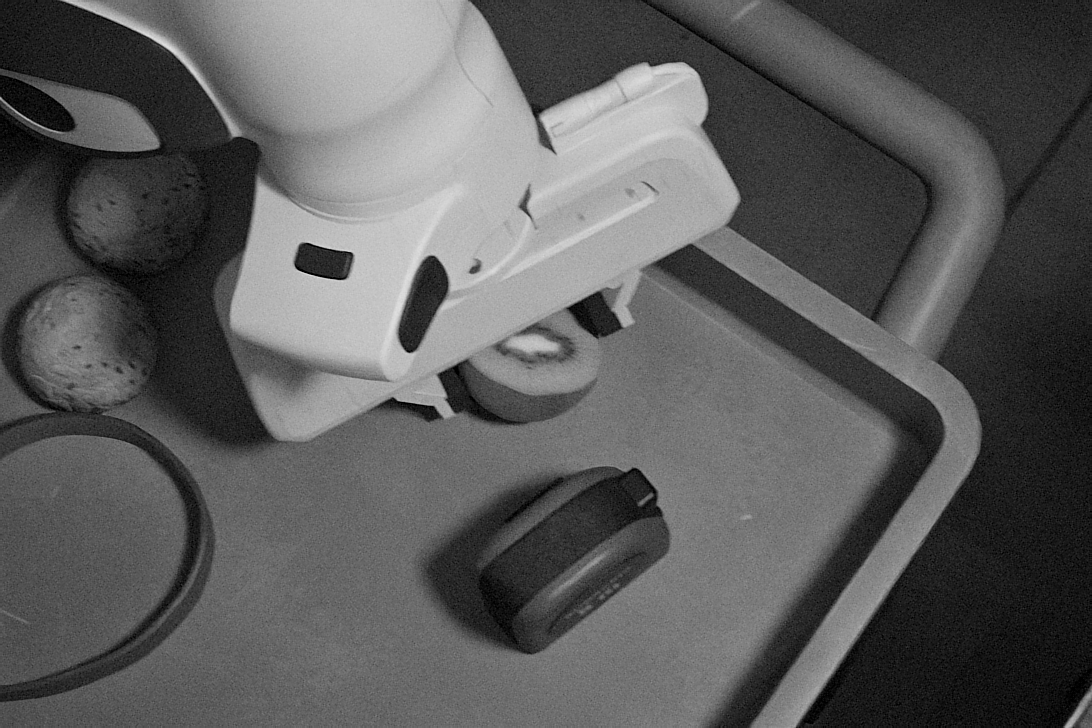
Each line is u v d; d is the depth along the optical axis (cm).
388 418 95.9
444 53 72.5
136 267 96.2
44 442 96.1
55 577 94.5
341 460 95.4
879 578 87.7
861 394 94.6
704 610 93.2
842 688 170.4
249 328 78.1
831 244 180.0
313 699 92.8
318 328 76.9
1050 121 182.2
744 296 93.2
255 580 94.2
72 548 94.8
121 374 93.9
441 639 93.3
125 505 95.2
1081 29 184.3
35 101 74.7
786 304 90.9
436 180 75.9
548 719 92.2
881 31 184.8
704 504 94.4
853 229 180.2
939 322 91.9
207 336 97.1
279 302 77.6
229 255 98.1
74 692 93.1
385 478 95.2
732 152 182.4
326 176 75.3
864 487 94.4
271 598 93.9
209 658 93.3
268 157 77.0
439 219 76.3
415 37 70.9
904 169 181.5
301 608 93.8
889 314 92.1
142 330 94.5
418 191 75.9
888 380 90.8
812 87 94.0
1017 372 176.6
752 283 91.2
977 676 170.3
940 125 92.7
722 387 95.8
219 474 95.5
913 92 93.3
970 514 173.7
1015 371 176.7
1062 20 184.6
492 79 76.1
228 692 92.9
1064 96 182.8
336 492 95.1
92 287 94.4
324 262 77.1
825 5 185.6
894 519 88.3
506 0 186.6
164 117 72.9
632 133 83.4
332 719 92.5
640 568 92.0
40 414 94.5
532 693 92.5
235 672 93.2
